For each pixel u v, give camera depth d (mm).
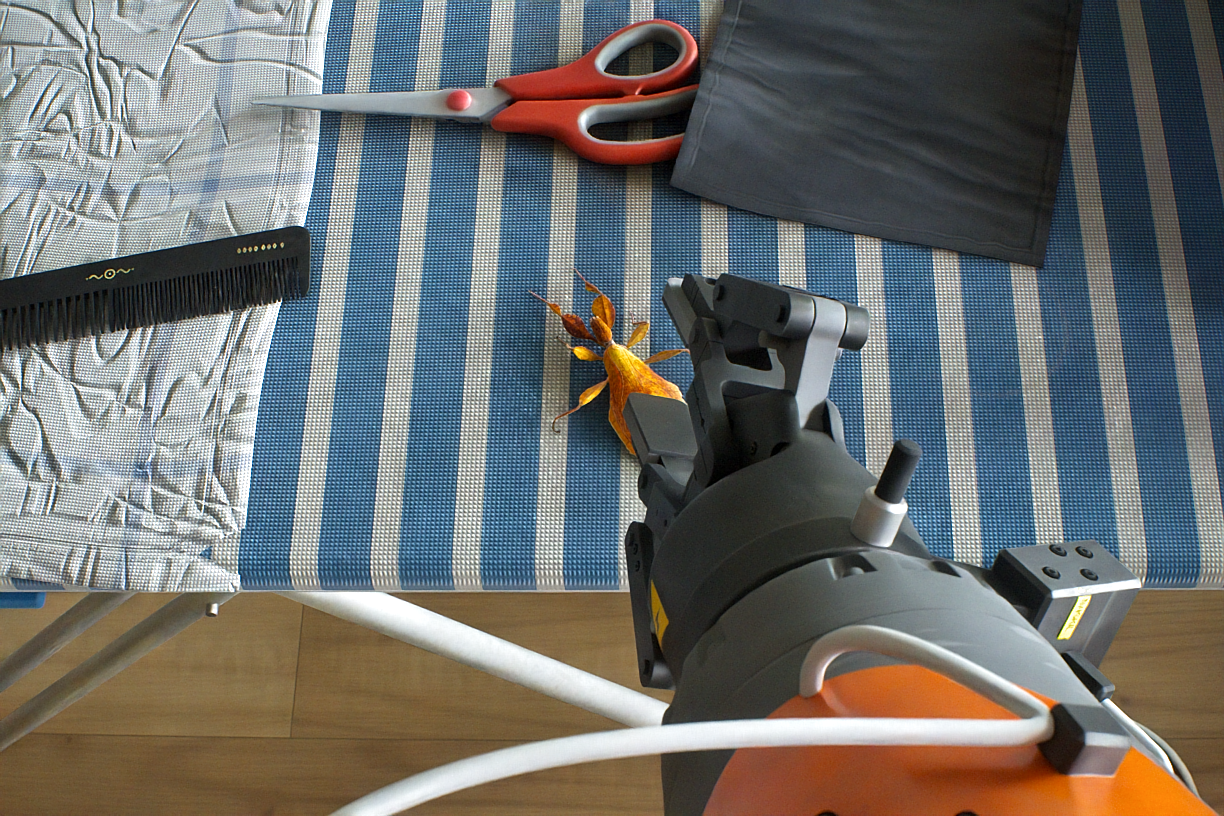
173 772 1630
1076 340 719
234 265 761
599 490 706
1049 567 495
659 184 767
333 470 719
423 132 790
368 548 703
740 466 499
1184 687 1587
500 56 806
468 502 708
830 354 487
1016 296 730
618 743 319
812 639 391
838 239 748
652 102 772
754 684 392
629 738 319
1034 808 319
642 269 749
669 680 543
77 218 785
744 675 397
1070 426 702
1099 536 681
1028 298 729
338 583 706
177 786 1623
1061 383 711
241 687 1661
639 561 565
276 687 1658
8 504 724
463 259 759
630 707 1339
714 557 453
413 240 765
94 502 721
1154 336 717
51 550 713
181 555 708
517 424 722
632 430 591
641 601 558
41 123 812
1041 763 331
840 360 723
